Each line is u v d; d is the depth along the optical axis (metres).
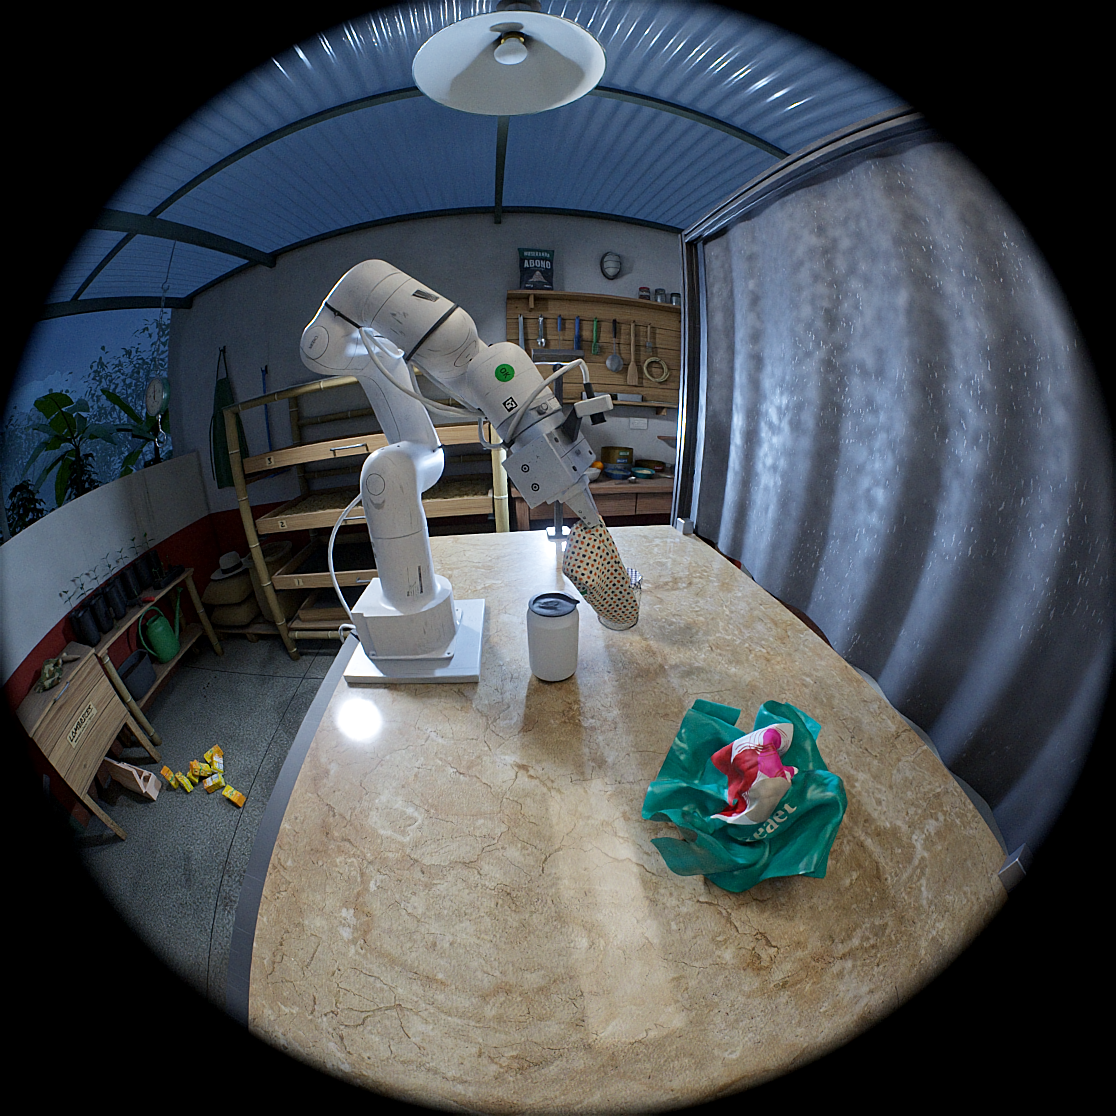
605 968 0.127
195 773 0.724
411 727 0.358
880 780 0.224
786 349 0.500
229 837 0.597
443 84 0.189
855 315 0.329
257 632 1.694
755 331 0.582
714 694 0.404
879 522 0.364
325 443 1.286
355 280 0.276
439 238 1.471
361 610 0.428
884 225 0.178
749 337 0.602
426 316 0.299
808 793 0.198
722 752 0.269
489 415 0.357
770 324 0.534
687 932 0.147
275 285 1.329
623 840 0.240
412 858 0.212
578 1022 0.079
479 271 1.613
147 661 0.905
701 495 0.912
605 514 1.766
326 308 0.292
